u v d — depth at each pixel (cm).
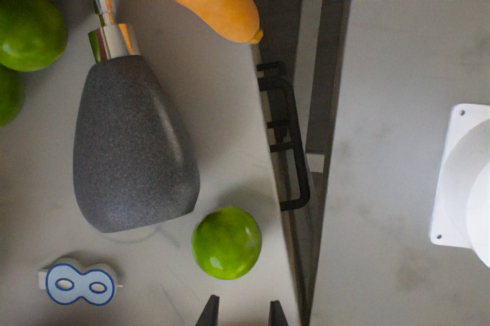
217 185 48.9
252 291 51.5
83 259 50.9
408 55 50.7
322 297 57.1
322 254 55.9
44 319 52.6
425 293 56.8
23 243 50.6
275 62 83.4
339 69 52.1
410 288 56.7
